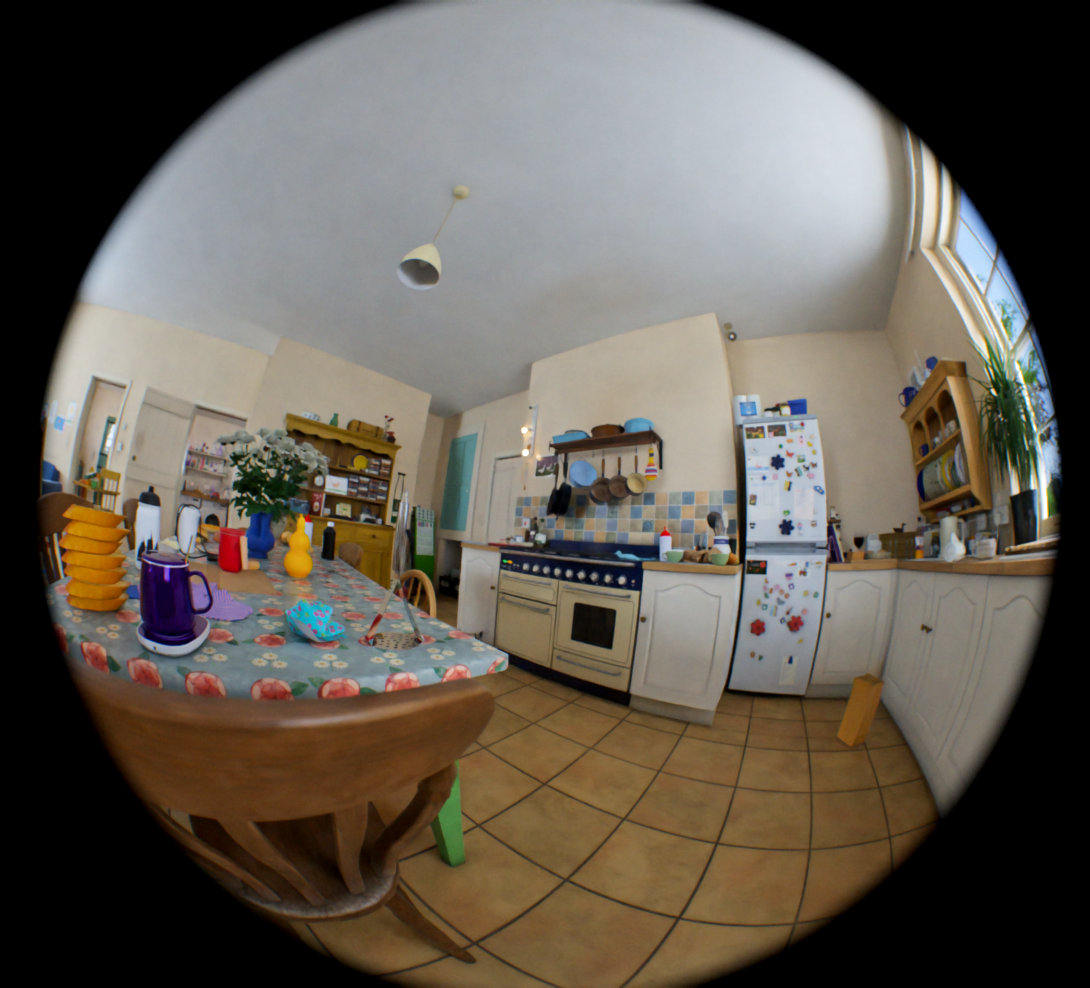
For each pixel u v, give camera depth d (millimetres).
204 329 1884
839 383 1802
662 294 2102
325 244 1484
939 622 496
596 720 1401
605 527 2504
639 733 1250
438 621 651
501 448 4208
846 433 1755
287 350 2625
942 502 837
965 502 613
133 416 1217
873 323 1460
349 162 855
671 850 465
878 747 510
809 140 407
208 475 3793
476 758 989
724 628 1304
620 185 1198
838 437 1802
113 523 116
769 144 586
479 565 2446
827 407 1877
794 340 2084
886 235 643
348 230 1419
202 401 2124
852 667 1097
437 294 2284
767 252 1374
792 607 1454
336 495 3082
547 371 3239
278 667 257
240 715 67
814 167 566
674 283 1952
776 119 396
